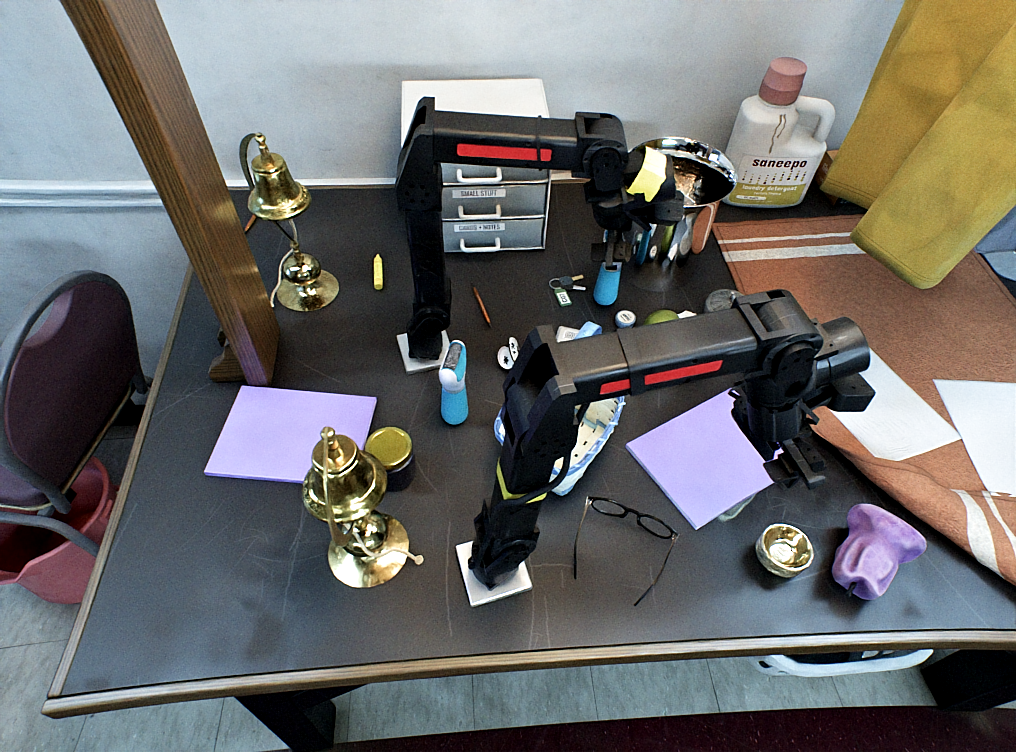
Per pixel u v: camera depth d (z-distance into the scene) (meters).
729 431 1.136
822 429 1.141
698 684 1.769
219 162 1.501
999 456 1.124
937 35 0.887
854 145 1.017
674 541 0.981
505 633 0.937
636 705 1.736
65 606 1.870
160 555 0.999
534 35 1.333
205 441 1.118
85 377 1.471
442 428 1.140
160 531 1.022
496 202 1.370
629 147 1.542
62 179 1.514
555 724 1.705
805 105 1.357
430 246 1.012
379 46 1.329
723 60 1.404
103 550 1.003
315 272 1.275
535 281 1.362
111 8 0.714
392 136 1.477
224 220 0.994
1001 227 1.052
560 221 1.477
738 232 1.457
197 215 0.897
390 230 1.448
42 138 1.440
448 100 1.294
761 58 1.408
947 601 0.982
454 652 0.921
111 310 1.497
